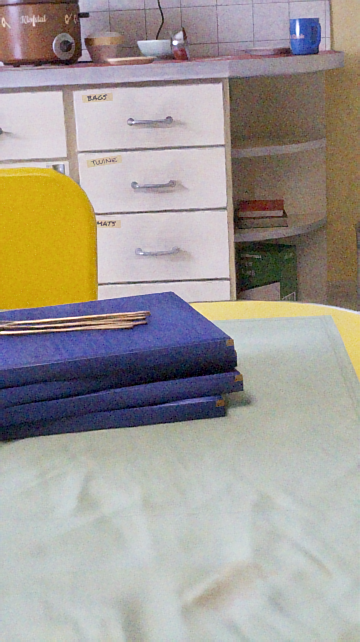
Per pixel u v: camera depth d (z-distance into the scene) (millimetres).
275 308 843
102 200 2631
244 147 2920
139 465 547
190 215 2636
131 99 2561
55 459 560
